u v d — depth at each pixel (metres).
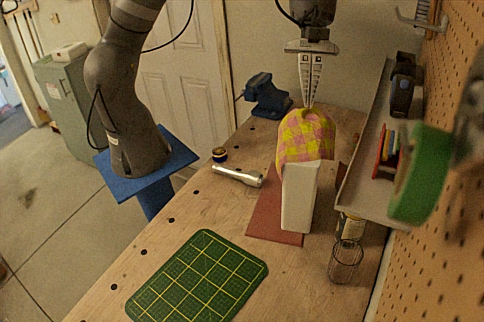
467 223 0.140
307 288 0.607
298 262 0.660
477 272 0.106
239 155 0.979
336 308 0.563
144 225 1.916
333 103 1.234
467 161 0.112
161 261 0.688
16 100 3.849
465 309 0.102
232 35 1.273
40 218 2.010
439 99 0.332
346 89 1.161
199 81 1.714
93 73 0.740
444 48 0.348
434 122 0.338
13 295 1.481
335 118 1.107
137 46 0.819
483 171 0.132
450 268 0.143
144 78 1.950
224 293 0.612
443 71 0.334
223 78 1.441
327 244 0.689
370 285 0.592
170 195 1.174
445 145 0.132
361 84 1.112
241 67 1.362
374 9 0.903
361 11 0.932
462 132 0.131
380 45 0.974
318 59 0.598
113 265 0.683
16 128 3.257
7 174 2.496
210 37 1.467
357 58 1.054
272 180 0.874
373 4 0.894
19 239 1.849
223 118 1.796
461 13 0.251
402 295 0.234
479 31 0.179
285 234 0.721
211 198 0.840
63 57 1.692
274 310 0.575
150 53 1.759
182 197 0.851
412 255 0.256
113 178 0.991
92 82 0.750
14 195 2.240
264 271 0.647
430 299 0.157
